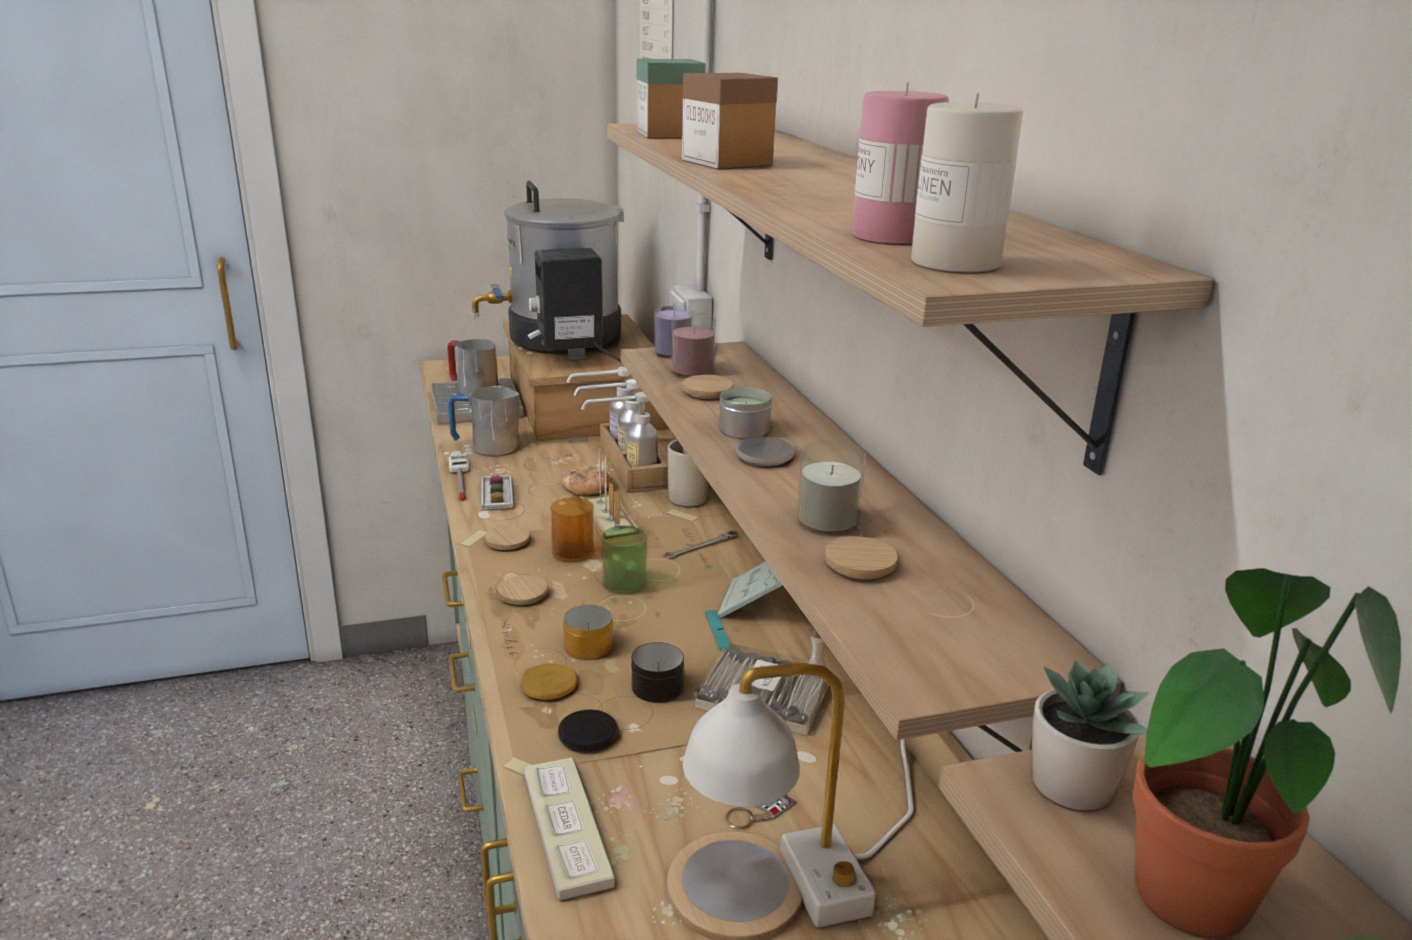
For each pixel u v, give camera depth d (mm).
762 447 1377
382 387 2710
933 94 869
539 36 2484
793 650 1528
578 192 2652
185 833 2359
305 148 2439
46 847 2315
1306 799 613
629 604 1630
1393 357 665
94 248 2405
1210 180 793
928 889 1126
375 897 2204
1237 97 762
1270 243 746
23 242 2361
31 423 2515
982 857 1170
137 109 2321
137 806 2433
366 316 2628
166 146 2364
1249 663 802
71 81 2267
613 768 1288
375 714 2752
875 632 1006
